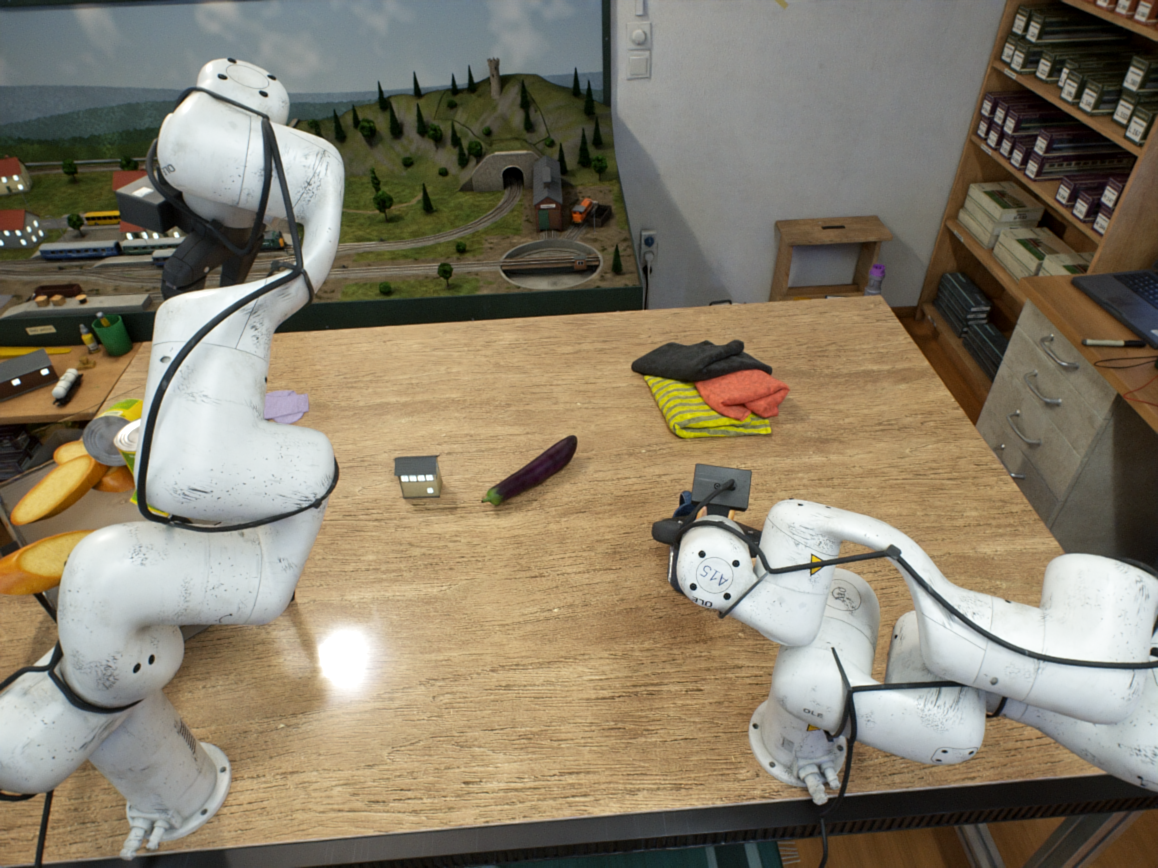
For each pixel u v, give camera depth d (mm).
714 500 884
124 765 857
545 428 1532
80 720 682
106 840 955
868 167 2913
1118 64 2299
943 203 3023
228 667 1137
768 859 1701
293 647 1160
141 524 617
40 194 2548
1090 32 2448
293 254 2164
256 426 594
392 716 1069
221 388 570
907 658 773
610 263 2065
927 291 3239
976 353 2931
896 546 691
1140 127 2003
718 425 1482
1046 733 763
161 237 2234
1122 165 2468
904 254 3163
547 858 962
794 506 738
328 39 2535
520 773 1002
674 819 955
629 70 2638
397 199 2428
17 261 2171
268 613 660
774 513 746
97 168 2697
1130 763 692
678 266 3150
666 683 1094
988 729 1027
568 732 1043
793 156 2871
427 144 2569
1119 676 630
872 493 1367
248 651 1157
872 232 2892
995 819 980
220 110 610
